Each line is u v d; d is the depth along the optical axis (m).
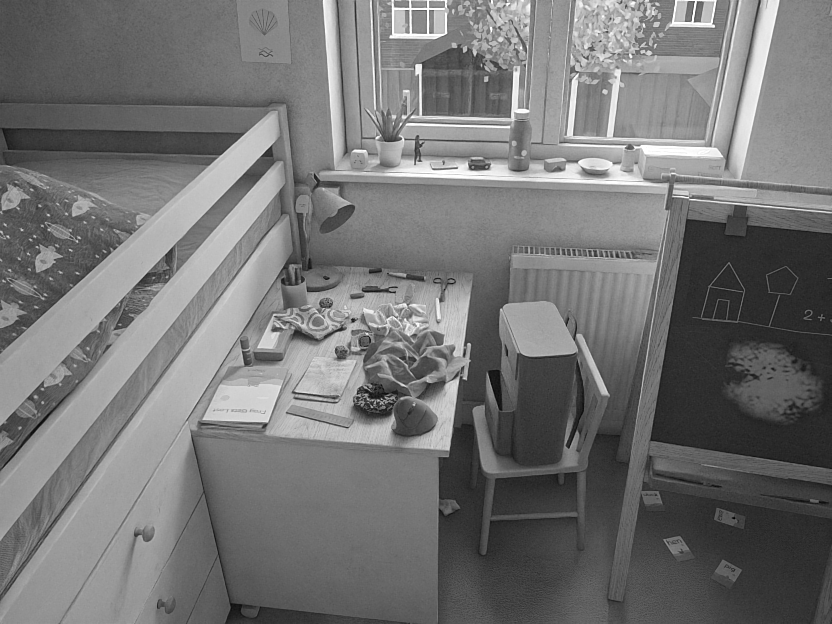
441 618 1.928
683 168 2.084
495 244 2.265
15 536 1.047
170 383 1.479
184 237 1.786
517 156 2.155
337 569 1.786
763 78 1.914
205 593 1.721
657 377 1.769
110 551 1.274
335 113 2.171
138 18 2.044
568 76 2.153
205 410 1.640
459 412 2.497
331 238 2.328
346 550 1.745
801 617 1.912
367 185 2.218
